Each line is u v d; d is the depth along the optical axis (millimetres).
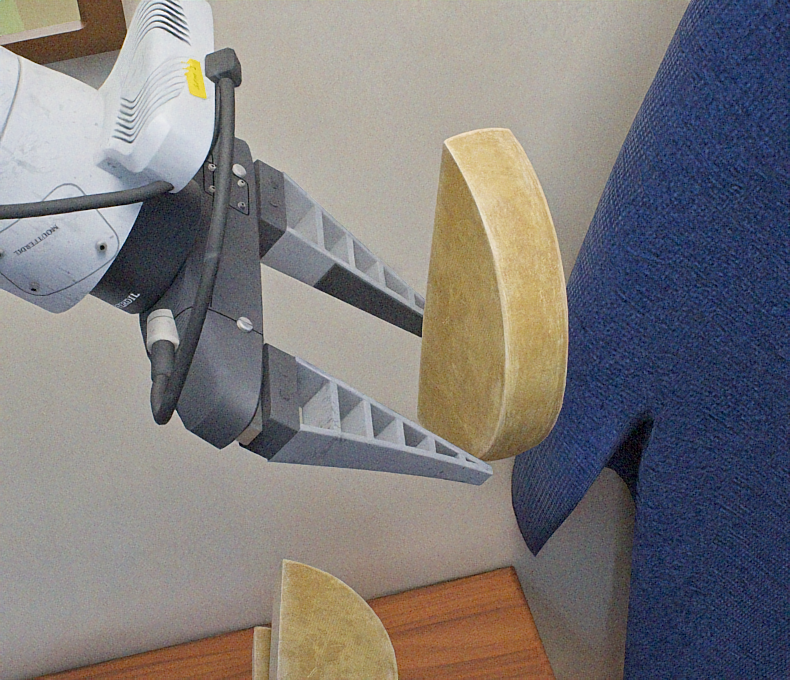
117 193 540
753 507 1028
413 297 704
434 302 678
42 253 572
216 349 582
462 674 1107
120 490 1030
